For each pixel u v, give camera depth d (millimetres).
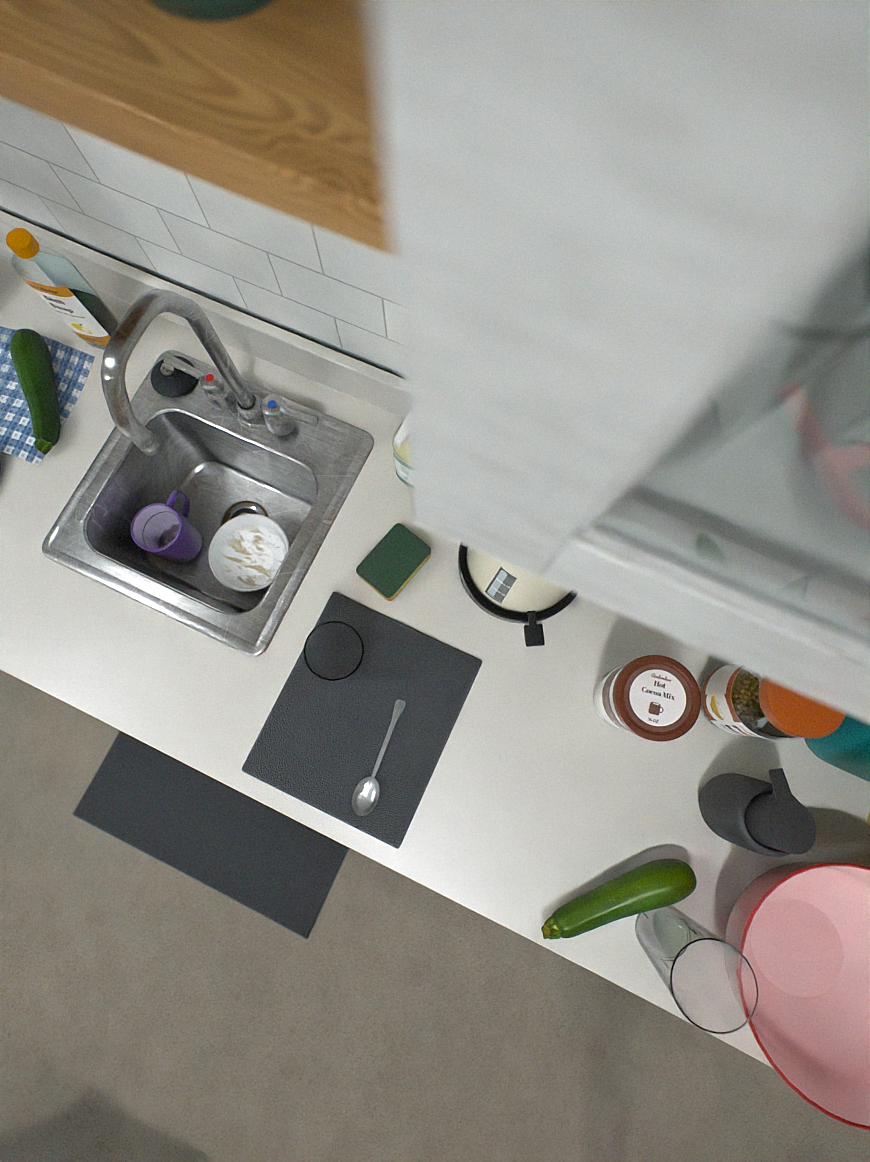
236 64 278
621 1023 1514
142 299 573
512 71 78
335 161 266
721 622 239
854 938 716
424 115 89
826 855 748
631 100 75
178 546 932
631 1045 1504
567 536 225
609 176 85
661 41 68
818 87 66
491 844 757
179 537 919
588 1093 1484
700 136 75
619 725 713
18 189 798
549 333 122
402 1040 1513
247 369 901
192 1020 1531
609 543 224
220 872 1595
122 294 906
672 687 667
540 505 209
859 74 64
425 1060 1504
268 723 787
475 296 121
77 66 279
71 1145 1482
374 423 879
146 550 911
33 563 843
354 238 286
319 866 1595
